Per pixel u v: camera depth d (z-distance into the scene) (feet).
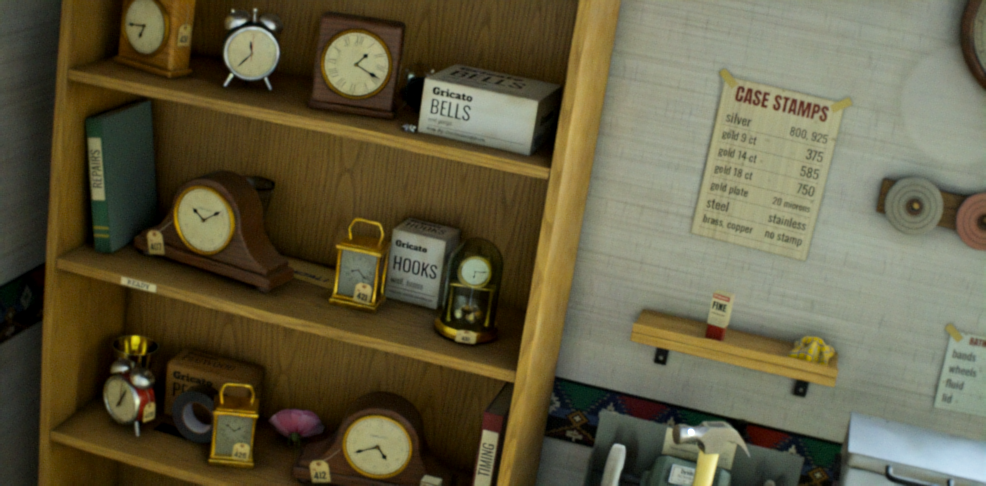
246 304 7.888
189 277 8.149
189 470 8.291
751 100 7.825
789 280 8.055
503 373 7.572
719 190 8.010
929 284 7.848
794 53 7.703
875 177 7.769
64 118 7.849
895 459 6.982
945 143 7.616
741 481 7.657
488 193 8.327
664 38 7.869
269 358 9.006
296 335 8.910
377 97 7.647
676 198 8.098
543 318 7.613
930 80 7.547
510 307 8.477
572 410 8.620
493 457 7.929
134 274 8.059
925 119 7.610
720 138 7.928
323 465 8.285
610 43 7.796
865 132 7.717
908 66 7.558
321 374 8.939
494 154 7.299
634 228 8.211
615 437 7.778
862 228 7.864
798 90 7.752
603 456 7.827
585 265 8.348
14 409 9.078
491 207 8.346
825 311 8.048
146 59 7.938
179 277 8.124
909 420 8.088
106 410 8.852
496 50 8.082
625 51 7.946
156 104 8.731
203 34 8.522
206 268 8.176
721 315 7.895
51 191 7.987
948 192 7.654
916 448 7.148
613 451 7.496
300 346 8.924
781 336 8.156
